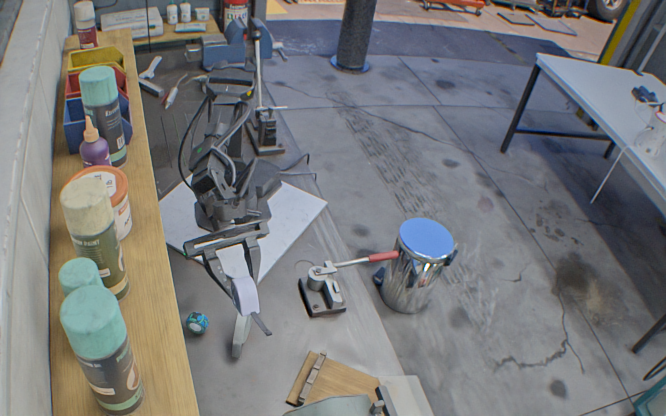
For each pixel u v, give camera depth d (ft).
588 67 8.419
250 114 5.540
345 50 11.550
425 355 7.451
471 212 9.263
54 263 2.652
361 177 9.564
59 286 2.570
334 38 13.121
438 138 10.565
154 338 2.428
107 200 2.051
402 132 10.560
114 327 1.726
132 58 3.935
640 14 9.082
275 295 4.142
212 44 5.760
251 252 2.848
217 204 2.575
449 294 8.110
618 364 7.572
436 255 6.758
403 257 7.000
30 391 1.939
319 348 3.894
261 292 4.151
